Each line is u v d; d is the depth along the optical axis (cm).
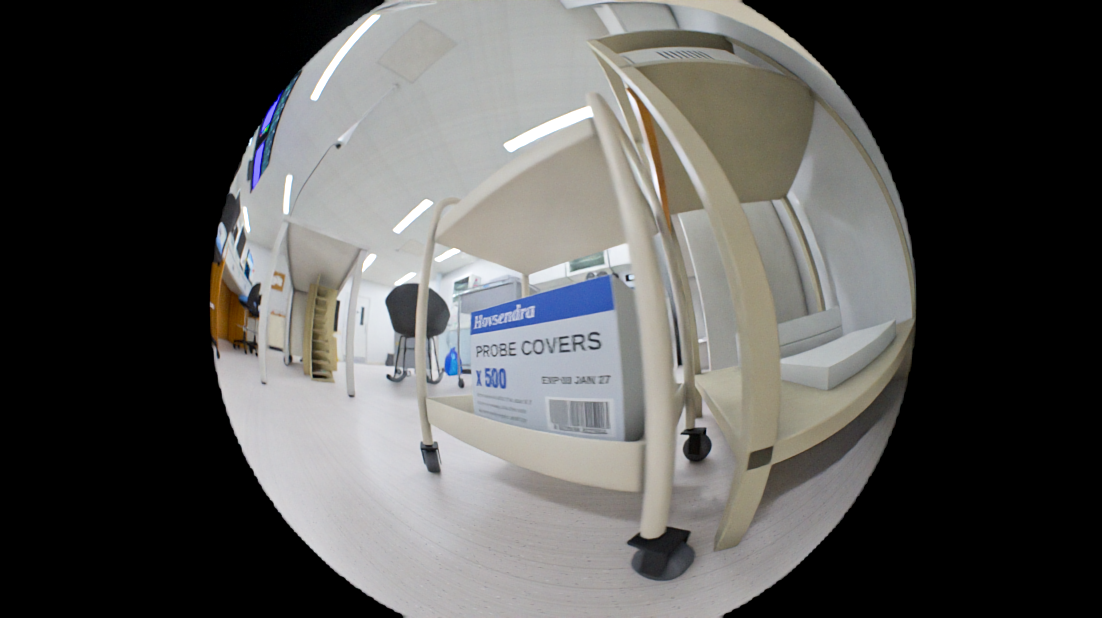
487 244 45.4
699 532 12.0
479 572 8.4
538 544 15.2
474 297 193.1
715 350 76.6
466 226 37.9
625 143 34.4
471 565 9.3
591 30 75.5
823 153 17.9
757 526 7.2
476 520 19.0
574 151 23.9
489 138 200.7
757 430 10.7
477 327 36.2
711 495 18.7
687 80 23.3
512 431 20.6
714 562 5.5
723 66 15.5
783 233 66.3
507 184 29.1
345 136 66.2
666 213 58.9
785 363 23.9
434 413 31.0
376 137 141.9
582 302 25.6
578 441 16.5
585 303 25.3
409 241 382.2
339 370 189.3
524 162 27.4
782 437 9.3
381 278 531.5
